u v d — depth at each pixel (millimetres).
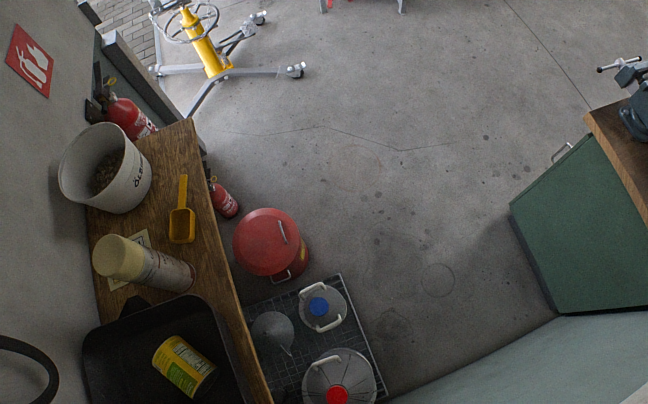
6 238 450
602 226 1046
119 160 725
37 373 414
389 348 1566
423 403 1226
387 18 2249
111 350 582
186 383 514
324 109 2009
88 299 622
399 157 1884
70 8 841
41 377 419
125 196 651
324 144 1931
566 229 1259
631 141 881
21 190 518
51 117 667
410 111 1979
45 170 606
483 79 2042
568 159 1117
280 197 1840
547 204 1337
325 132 1957
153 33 2359
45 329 471
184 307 589
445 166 1854
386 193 1819
